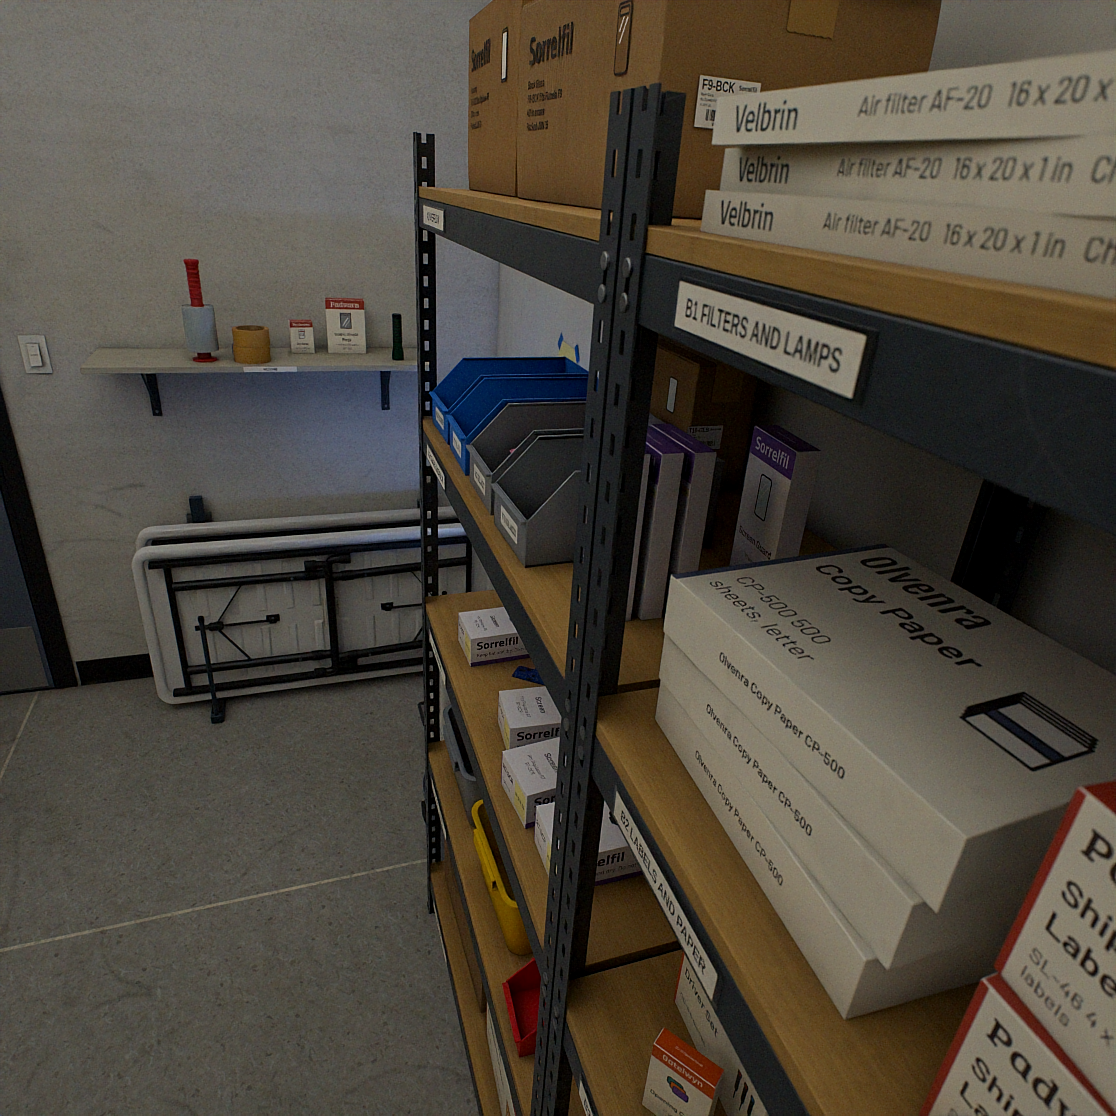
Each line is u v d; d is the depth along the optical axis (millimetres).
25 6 1979
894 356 303
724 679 538
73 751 2496
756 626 527
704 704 575
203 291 2388
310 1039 1724
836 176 377
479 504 1095
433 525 1584
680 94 499
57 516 2536
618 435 564
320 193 2375
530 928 973
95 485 2532
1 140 2078
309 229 2408
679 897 539
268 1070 1659
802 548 1030
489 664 1436
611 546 596
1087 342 230
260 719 2699
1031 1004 333
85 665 2782
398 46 2274
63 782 2372
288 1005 1790
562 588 885
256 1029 1736
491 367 1428
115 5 2033
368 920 2006
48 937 1905
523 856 1034
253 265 2401
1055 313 239
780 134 394
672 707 639
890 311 304
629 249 519
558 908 831
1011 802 386
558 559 938
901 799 397
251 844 2204
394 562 2735
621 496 619
